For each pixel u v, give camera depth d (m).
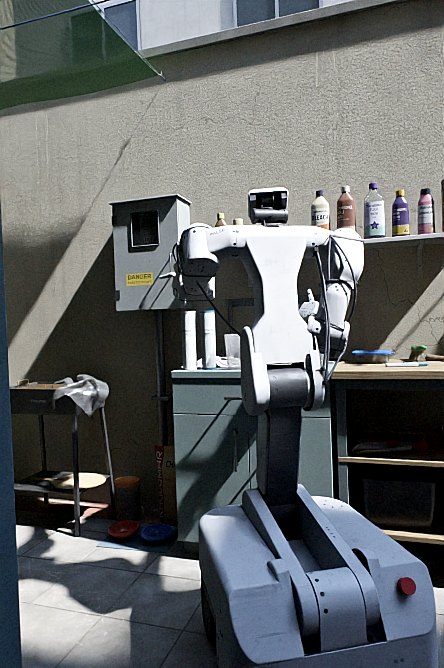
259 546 1.334
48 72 2.321
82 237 2.741
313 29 2.310
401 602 1.172
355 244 1.488
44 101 2.786
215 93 2.470
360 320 2.290
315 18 2.286
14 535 0.565
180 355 2.581
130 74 2.415
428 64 2.162
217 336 2.513
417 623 1.156
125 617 1.666
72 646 1.526
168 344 2.600
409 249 2.213
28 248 2.856
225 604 1.144
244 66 2.419
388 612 1.157
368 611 1.134
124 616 1.672
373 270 2.264
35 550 2.196
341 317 1.452
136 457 2.684
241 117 2.433
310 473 1.874
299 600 1.118
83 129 2.714
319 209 2.216
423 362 2.022
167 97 2.552
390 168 2.226
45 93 2.563
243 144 2.435
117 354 2.698
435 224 2.176
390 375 1.755
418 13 2.167
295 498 1.532
